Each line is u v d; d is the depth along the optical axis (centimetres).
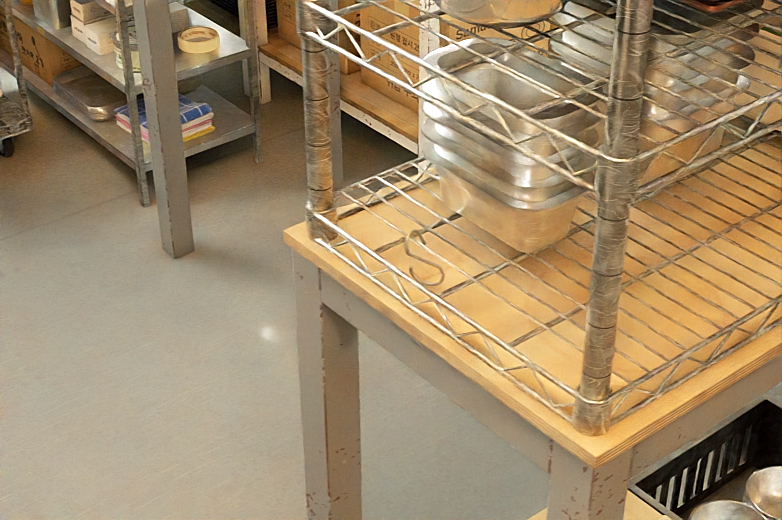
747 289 128.8
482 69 131.7
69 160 305.3
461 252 134.5
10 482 216.7
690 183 145.6
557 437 112.4
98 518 209.8
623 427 112.1
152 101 252.0
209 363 242.5
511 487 215.2
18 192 293.5
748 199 142.8
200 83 309.5
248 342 247.7
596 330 105.6
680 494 213.6
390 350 130.7
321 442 150.5
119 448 223.5
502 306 126.7
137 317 254.4
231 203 289.1
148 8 240.5
